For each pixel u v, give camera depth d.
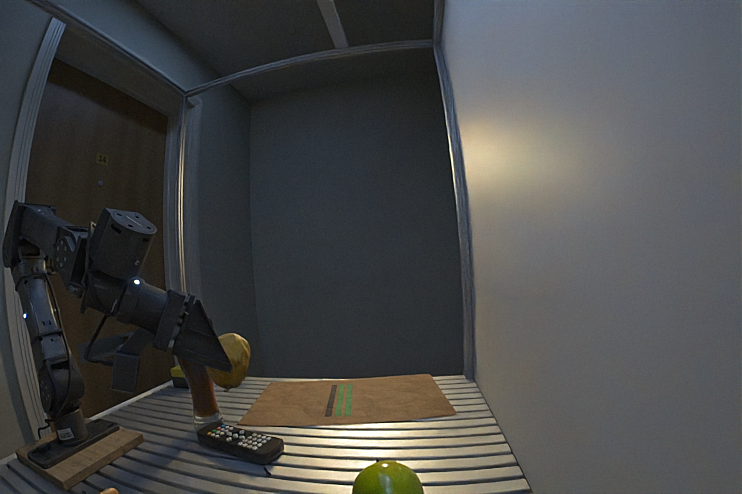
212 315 1.605
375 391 0.726
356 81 1.862
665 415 0.120
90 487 0.309
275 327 2.096
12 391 0.523
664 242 0.124
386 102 1.848
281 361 2.112
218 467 0.420
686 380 0.106
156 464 0.405
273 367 2.126
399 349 1.977
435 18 0.593
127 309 0.318
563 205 0.247
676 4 0.057
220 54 1.374
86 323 0.956
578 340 0.236
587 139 0.185
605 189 0.176
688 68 0.071
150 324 0.340
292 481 0.390
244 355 0.416
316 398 0.701
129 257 0.298
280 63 0.774
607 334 0.190
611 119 0.149
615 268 0.177
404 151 1.863
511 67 0.294
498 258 0.490
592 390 0.208
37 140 0.666
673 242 0.116
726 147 0.067
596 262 0.202
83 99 0.825
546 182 0.275
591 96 0.164
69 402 0.376
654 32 0.081
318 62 1.612
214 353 0.378
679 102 0.087
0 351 0.502
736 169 0.065
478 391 0.669
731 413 0.072
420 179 1.865
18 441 0.505
